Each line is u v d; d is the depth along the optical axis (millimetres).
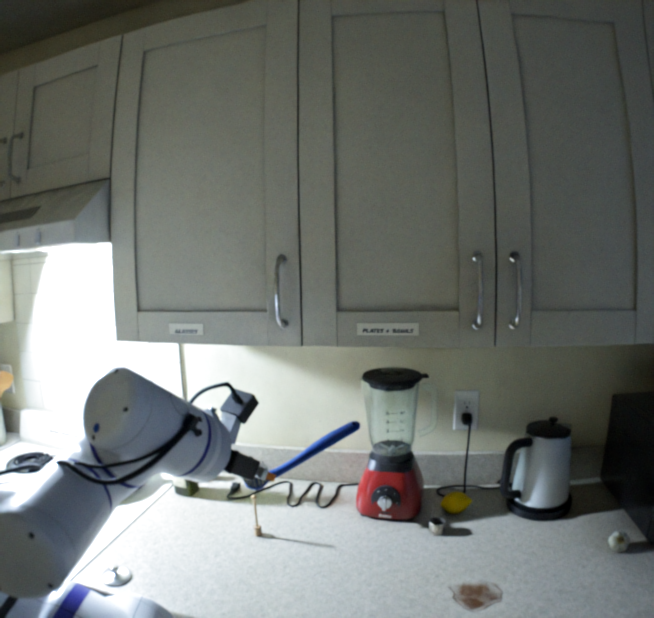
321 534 984
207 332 934
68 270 1342
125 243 945
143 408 448
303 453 767
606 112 767
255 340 919
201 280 933
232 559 871
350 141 857
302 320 899
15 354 1432
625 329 799
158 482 1211
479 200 823
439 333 860
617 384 1118
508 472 987
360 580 808
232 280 922
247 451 1283
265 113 868
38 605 502
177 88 900
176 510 1063
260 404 1283
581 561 775
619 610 618
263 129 880
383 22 819
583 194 796
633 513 861
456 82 804
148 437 454
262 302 916
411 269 864
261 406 1283
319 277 885
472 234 832
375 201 861
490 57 787
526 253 819
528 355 1153
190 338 941
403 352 1204
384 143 847
